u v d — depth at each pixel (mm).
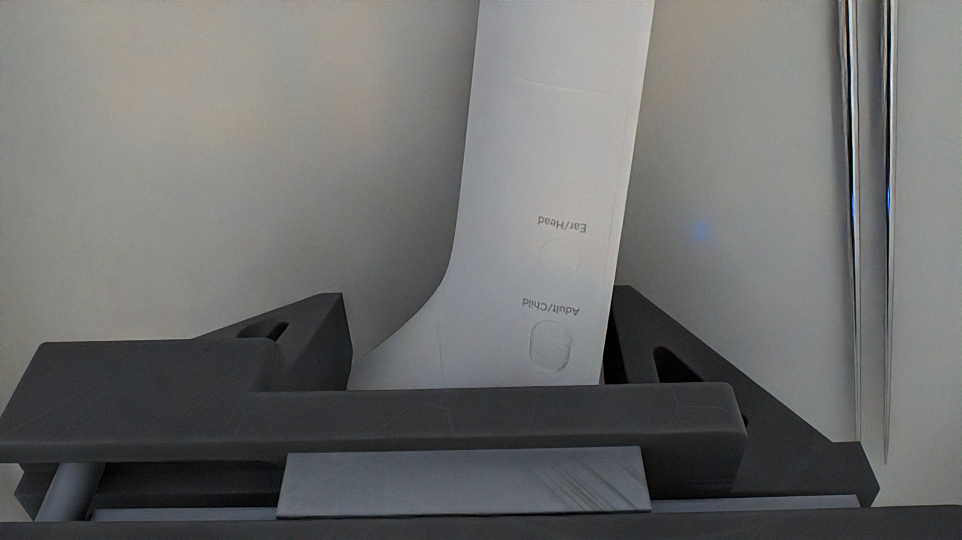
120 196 158
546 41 103
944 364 160
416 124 146
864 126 140
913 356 160
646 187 148
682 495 96
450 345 131
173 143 152
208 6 139
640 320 138
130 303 169
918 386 163
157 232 161
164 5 140
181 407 93
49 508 89
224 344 101
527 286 118
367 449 90
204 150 152
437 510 85
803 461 114
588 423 90
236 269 163
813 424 169
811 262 152
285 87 145
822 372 163
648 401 92
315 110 147
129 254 164
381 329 167
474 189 122
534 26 104
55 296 170
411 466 89
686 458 91
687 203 149
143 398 95
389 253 159
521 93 108
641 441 89
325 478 88
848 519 79
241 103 147
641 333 136
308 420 91
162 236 161
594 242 113
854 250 146
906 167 143
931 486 175
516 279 119
